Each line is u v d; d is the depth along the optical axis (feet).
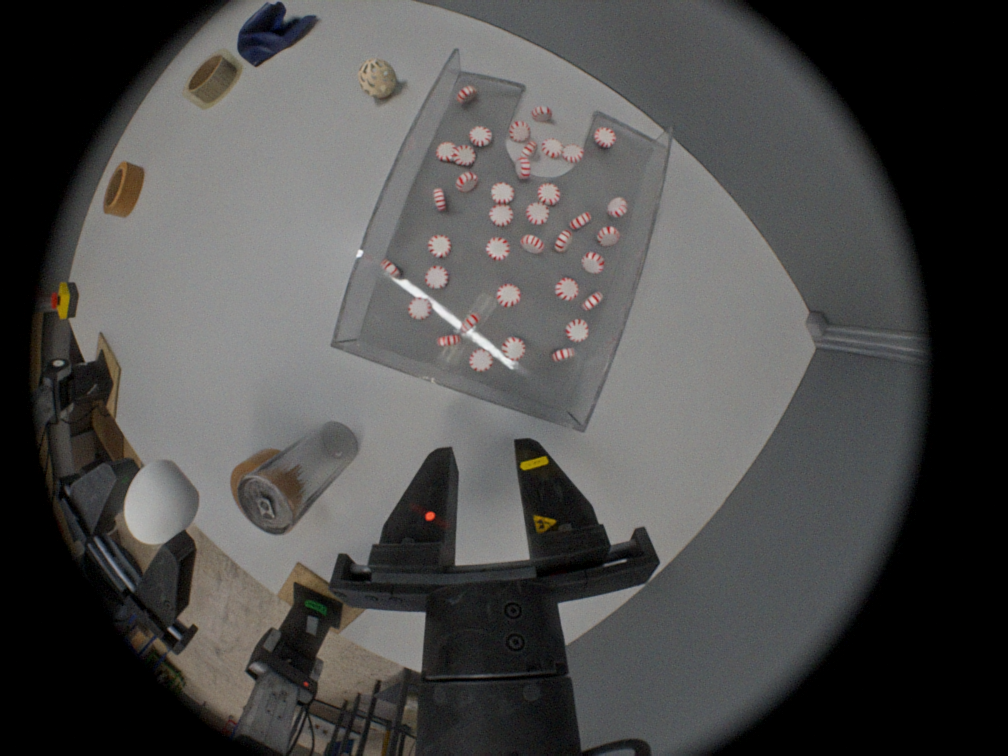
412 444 1.108
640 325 1.038
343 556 0.402
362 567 0.402
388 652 1.321
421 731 0.173
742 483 1.118
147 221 0.955
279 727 0.420
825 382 0.906
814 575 0.513
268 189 0.962
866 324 0.673
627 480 1.129
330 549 1.194
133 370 1.080
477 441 1.104
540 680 0.210
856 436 0.630
